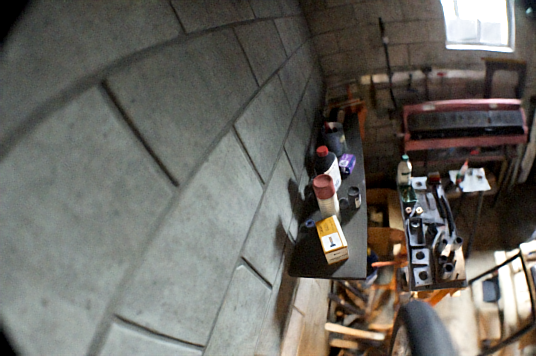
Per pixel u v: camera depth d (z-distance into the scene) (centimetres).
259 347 45.3
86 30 14.2
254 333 44.0
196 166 34.1
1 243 7.5
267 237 54.7
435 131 138.3
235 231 42.2
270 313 52.6
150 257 23.9
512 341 52.6
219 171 39.1
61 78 13.0
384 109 180.5
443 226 63.1
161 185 26.9
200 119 34.6
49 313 10.3
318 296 102.2
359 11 123.7
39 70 10.4
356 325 151.9
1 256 7.2
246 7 50.9
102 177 18.9
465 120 123.2
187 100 31.7
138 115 23.3
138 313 20.3
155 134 26.0
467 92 135.2
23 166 10.3
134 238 22.2
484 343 83.6
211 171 37.0
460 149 150.1
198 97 34.1
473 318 106.3
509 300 75.6
